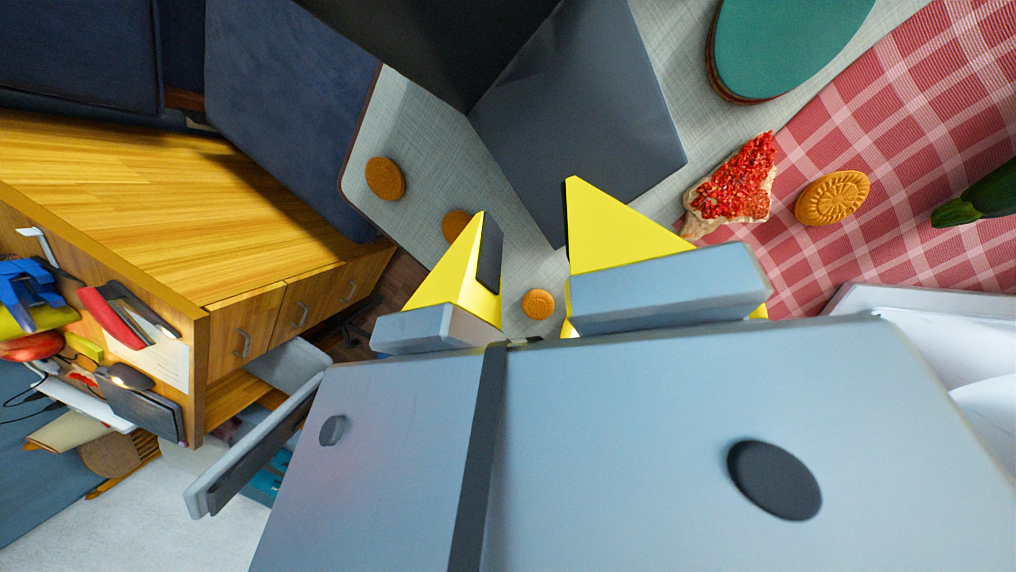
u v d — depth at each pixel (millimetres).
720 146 199
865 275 226
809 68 162
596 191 65
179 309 463
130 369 626
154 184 555
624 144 119
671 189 220
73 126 515
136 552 1525
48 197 432
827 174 192
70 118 520
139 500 1629
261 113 540
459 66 93
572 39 104
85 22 402
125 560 1489
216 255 558
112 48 437
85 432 963
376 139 244
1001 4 143
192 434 817
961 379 179
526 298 292
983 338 189
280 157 583
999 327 203
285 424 796
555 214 142
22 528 1302
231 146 757
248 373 1126
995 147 172
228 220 621
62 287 478
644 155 120
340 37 452
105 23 416
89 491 1521
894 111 172
